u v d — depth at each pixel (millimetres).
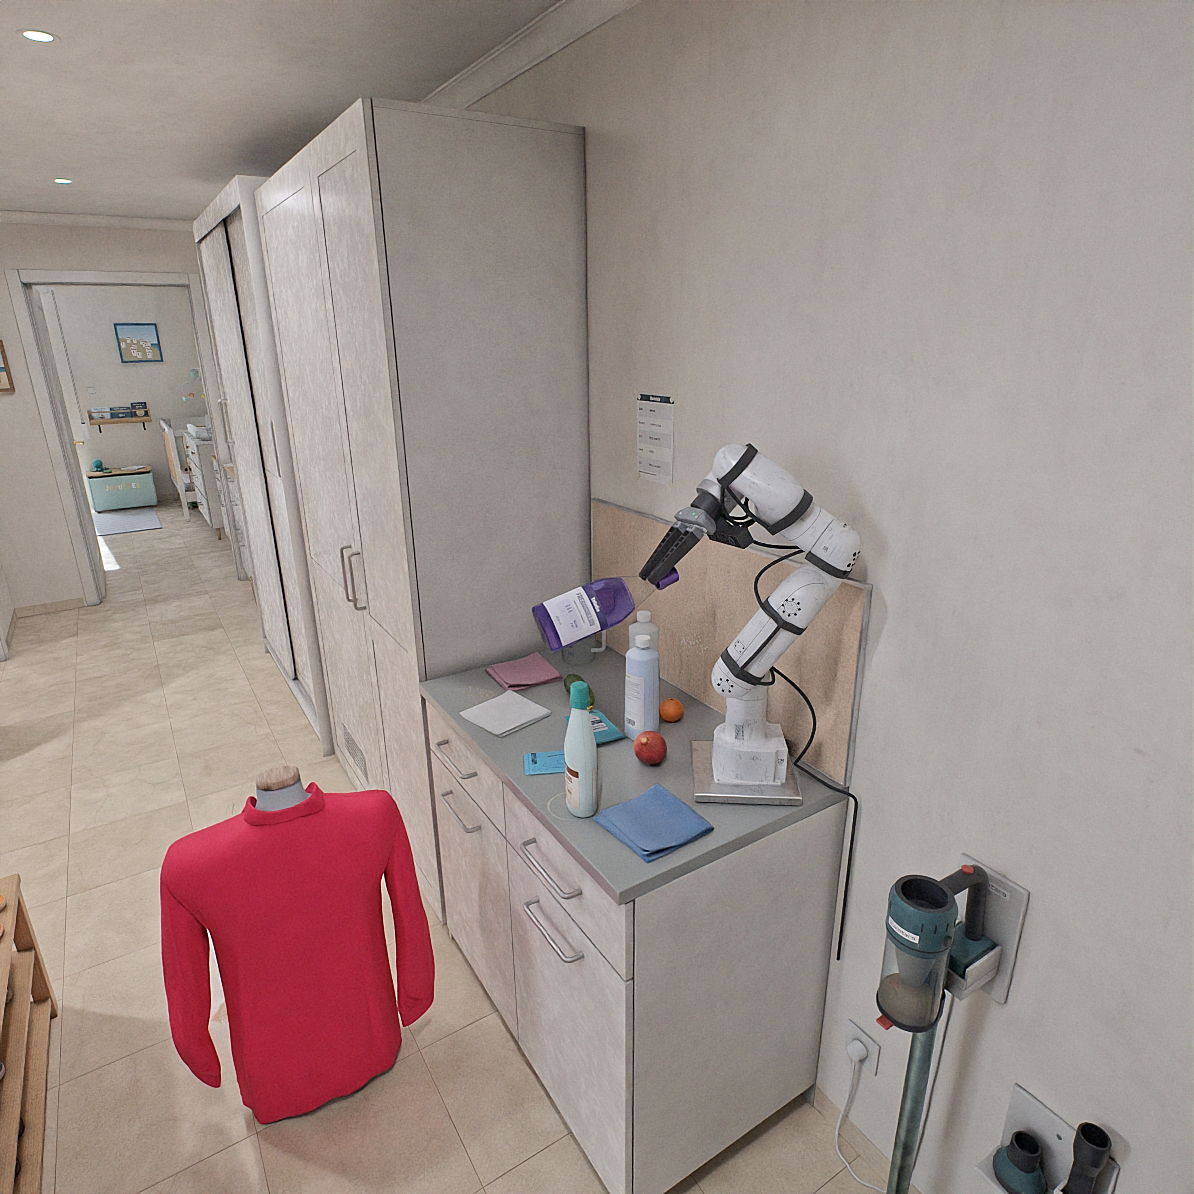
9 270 4594
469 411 1907
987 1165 1336
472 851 1927
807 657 1546
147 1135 1781
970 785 1295
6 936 1771
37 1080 1836
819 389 1410
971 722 1271
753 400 1558
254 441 3477
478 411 1920
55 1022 2080
